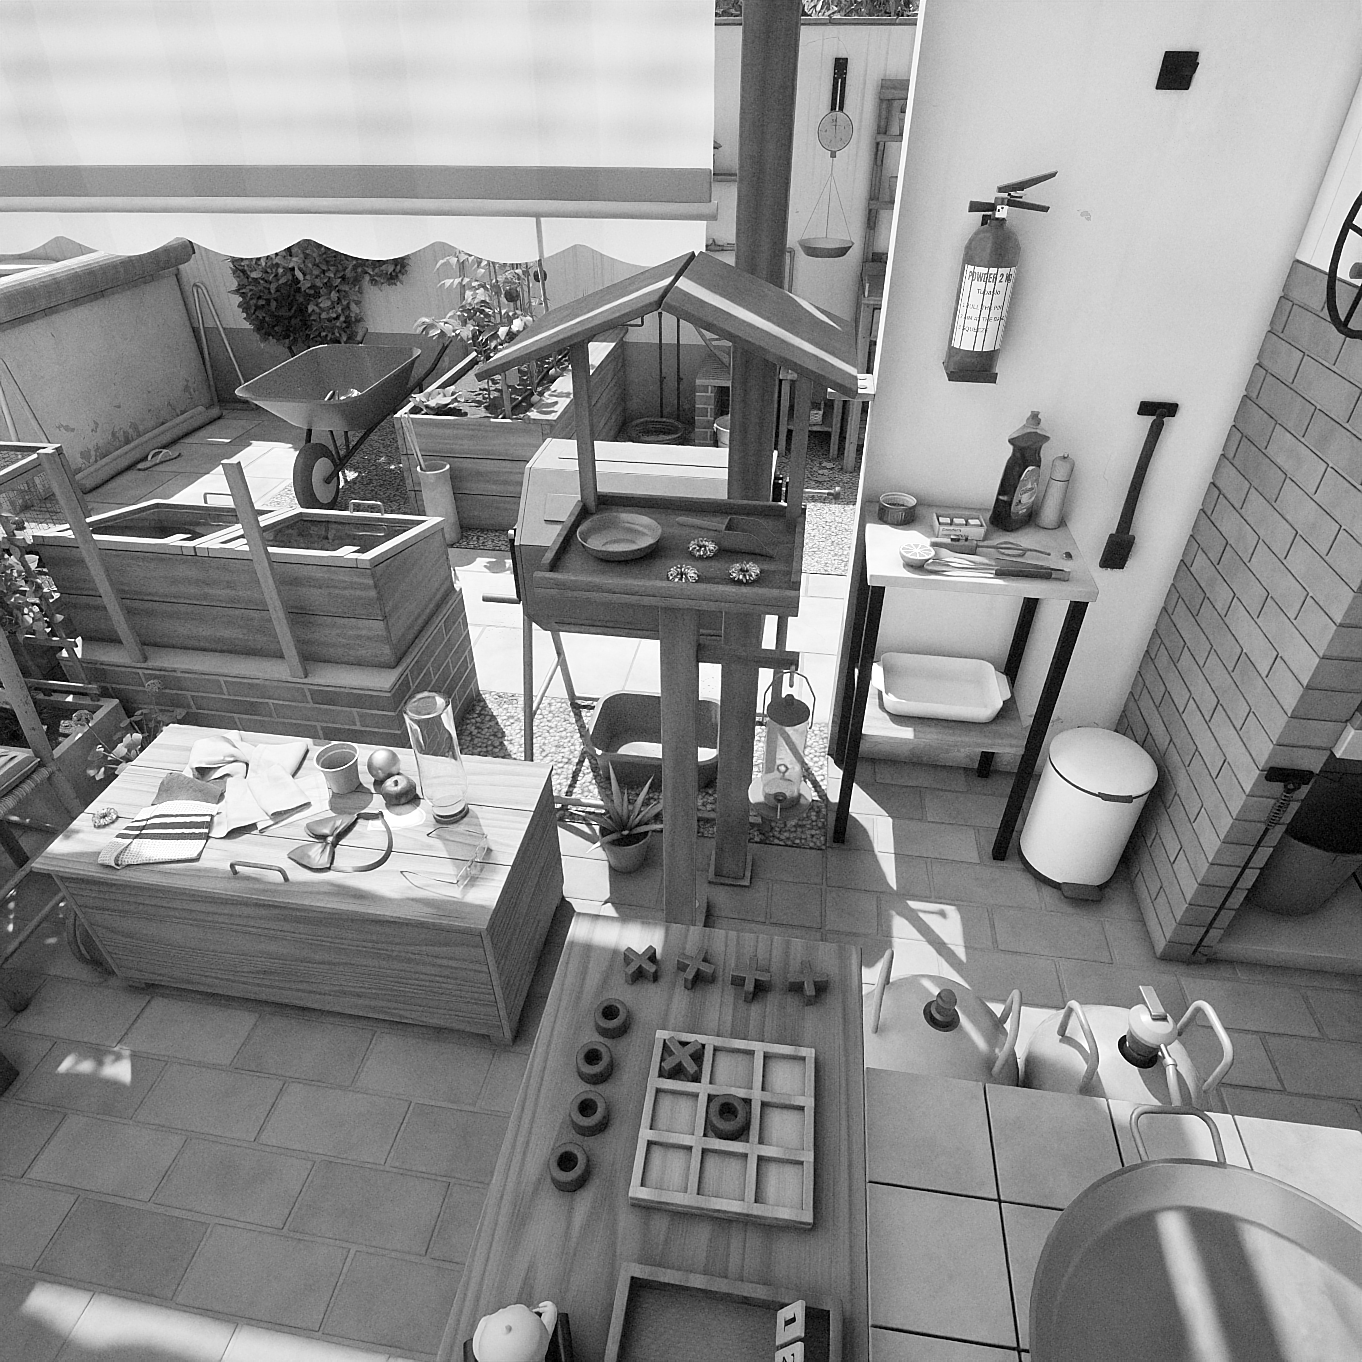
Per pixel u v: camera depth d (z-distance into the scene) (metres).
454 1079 1.799
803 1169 0.928
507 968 1.751
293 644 2.198
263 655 2.342
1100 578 2.167
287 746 1.953
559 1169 0.924
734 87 4.016
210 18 1.291
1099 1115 1.099
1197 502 2.016
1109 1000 1.947
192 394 5.164
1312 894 1.995
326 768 1.860
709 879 2.224
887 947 2.068
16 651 2.356
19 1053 1.836
